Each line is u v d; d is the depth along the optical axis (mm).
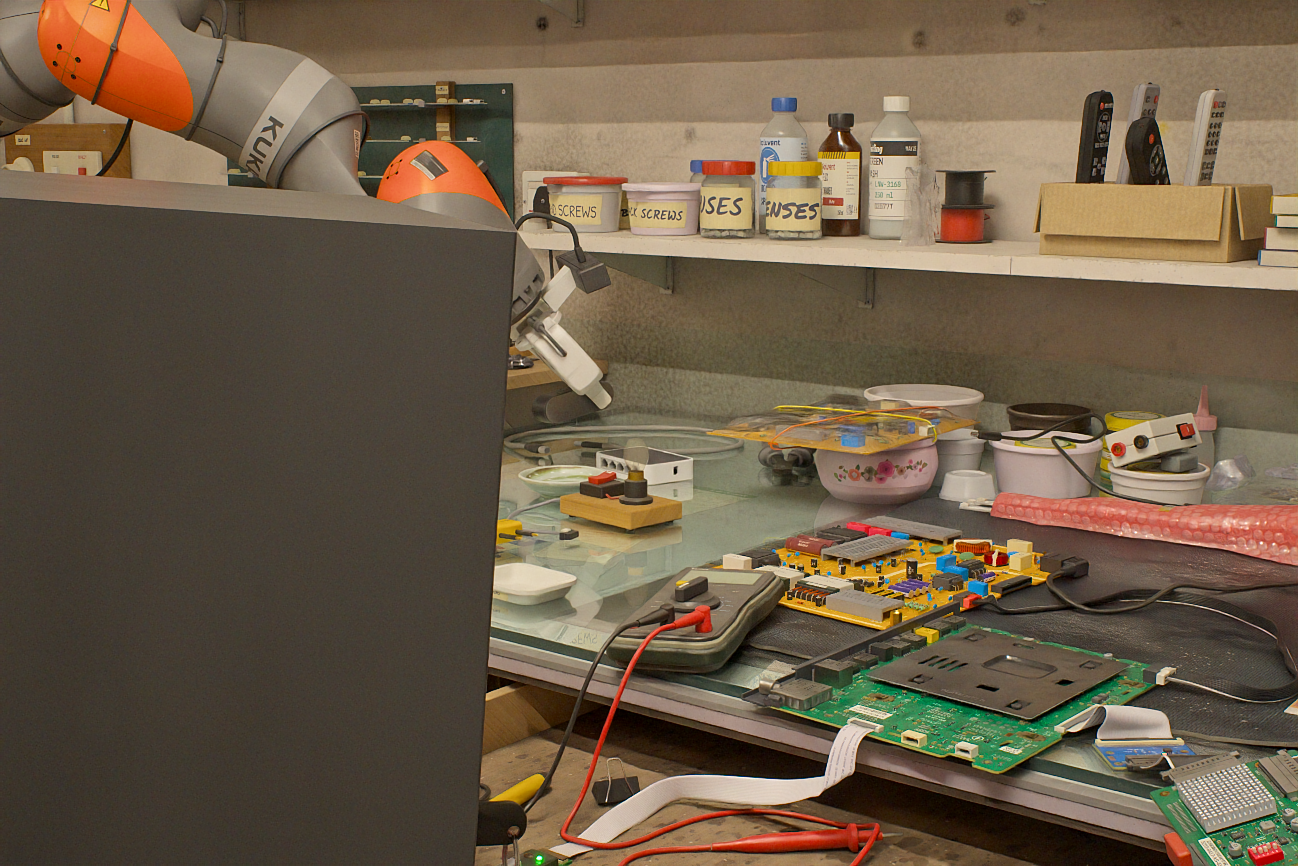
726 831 1149
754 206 2263
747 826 1158
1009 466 1812
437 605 601
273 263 565
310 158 1753
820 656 1190
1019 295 2044
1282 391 1866
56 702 568
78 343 551
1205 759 968
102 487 561
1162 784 1038
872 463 1753
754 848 1111
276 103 1745
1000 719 1107
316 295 571
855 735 1084
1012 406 1978
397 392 584
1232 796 917
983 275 2070
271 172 1779
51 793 573
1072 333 2009
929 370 2133
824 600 1367
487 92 2522
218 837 592
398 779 607
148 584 570
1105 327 1982
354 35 2688
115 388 557
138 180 884
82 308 550
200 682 581
